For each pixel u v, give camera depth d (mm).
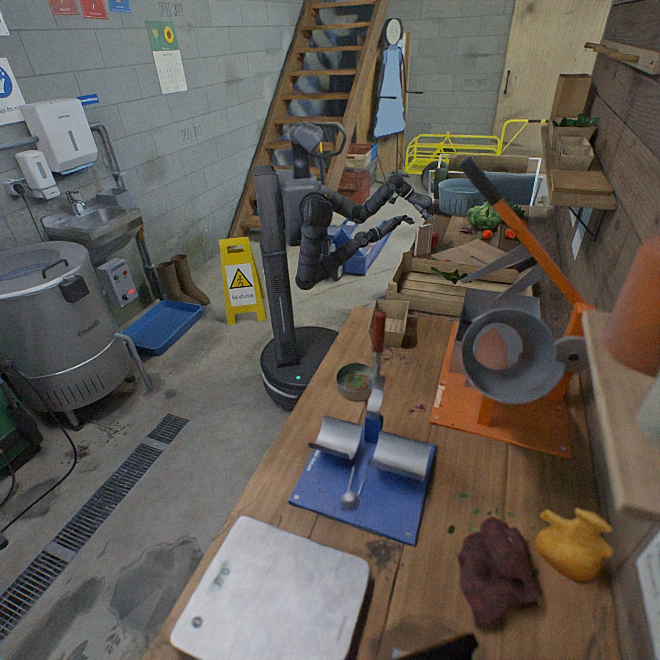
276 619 704
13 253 2065
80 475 2034
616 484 442
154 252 3271
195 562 1670
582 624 704
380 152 5864
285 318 2062
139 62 2826
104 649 1444
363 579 749
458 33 5205
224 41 3589
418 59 5514
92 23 2471
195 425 2264
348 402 1149
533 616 717
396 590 759
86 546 1744
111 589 1602
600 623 703
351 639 678
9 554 1731
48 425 2313
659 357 542
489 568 764
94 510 1951
